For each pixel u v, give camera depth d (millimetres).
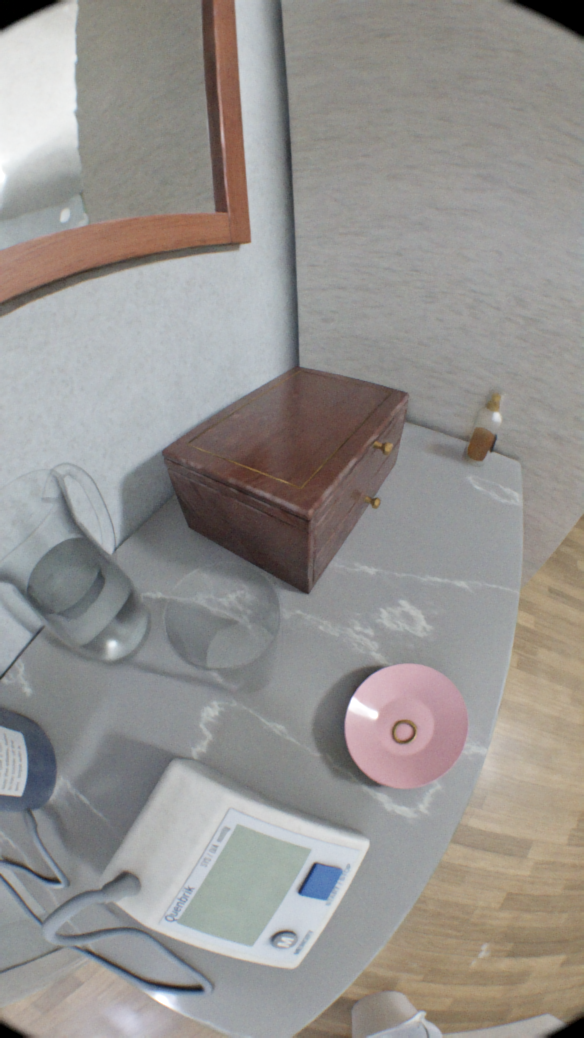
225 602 305
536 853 466
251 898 101
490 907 371
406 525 361
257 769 202
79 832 148
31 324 180
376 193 281
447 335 395
